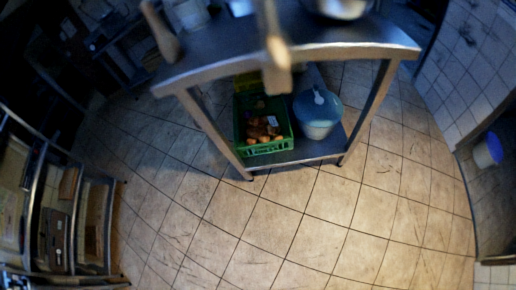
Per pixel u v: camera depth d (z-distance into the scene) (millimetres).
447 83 786
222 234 1028
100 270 839
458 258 547
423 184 882
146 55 1520
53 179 803
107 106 2145
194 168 1276
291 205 1036
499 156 509
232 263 936
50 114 1498
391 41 278
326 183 1052
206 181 1209
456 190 769
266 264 904
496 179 604
